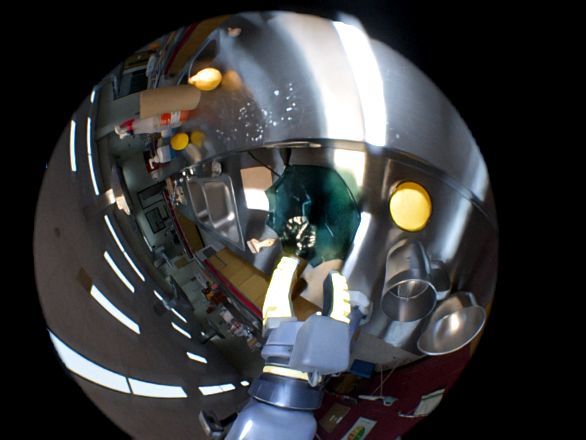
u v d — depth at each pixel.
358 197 0.262
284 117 0.153
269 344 0.069
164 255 4.371
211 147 0.318
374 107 0.064
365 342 1.598
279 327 0.077
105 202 1.039
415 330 0.217
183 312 5.356
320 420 1.389
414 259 0.149
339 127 0.115
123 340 0.745
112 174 0.884
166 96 0.141
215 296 2.421
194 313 7.772
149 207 5.603
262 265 0.766
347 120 0.101
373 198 0.235
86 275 0.578
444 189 0.080
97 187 1.187
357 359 1.970
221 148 0.292
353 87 0.060
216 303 2.368
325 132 0.132
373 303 0.349
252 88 0.138
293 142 0.205
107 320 0.662
